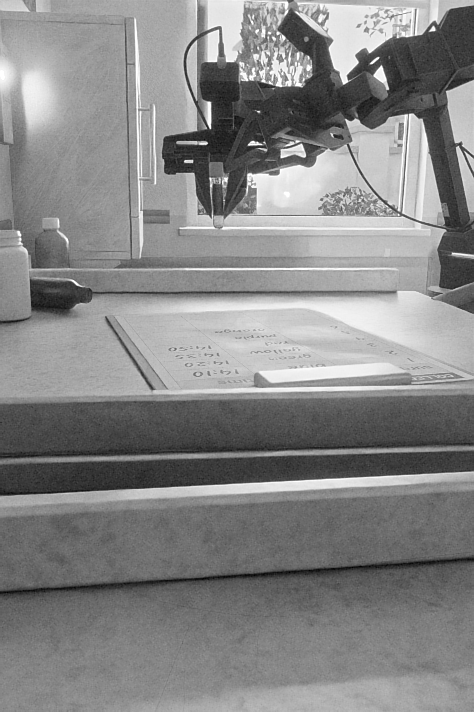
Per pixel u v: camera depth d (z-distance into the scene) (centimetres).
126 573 21.8
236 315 68.0
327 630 19.9
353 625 20.1
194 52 239.0
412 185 259.9
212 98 81.5
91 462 32.9
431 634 19.7
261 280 86.0
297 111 69.0
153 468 33.3
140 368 48.0
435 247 259.2
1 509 20.8
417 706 17.0
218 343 55.4
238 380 44.6
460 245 113.9
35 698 17.1
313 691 17.4
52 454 32.7
